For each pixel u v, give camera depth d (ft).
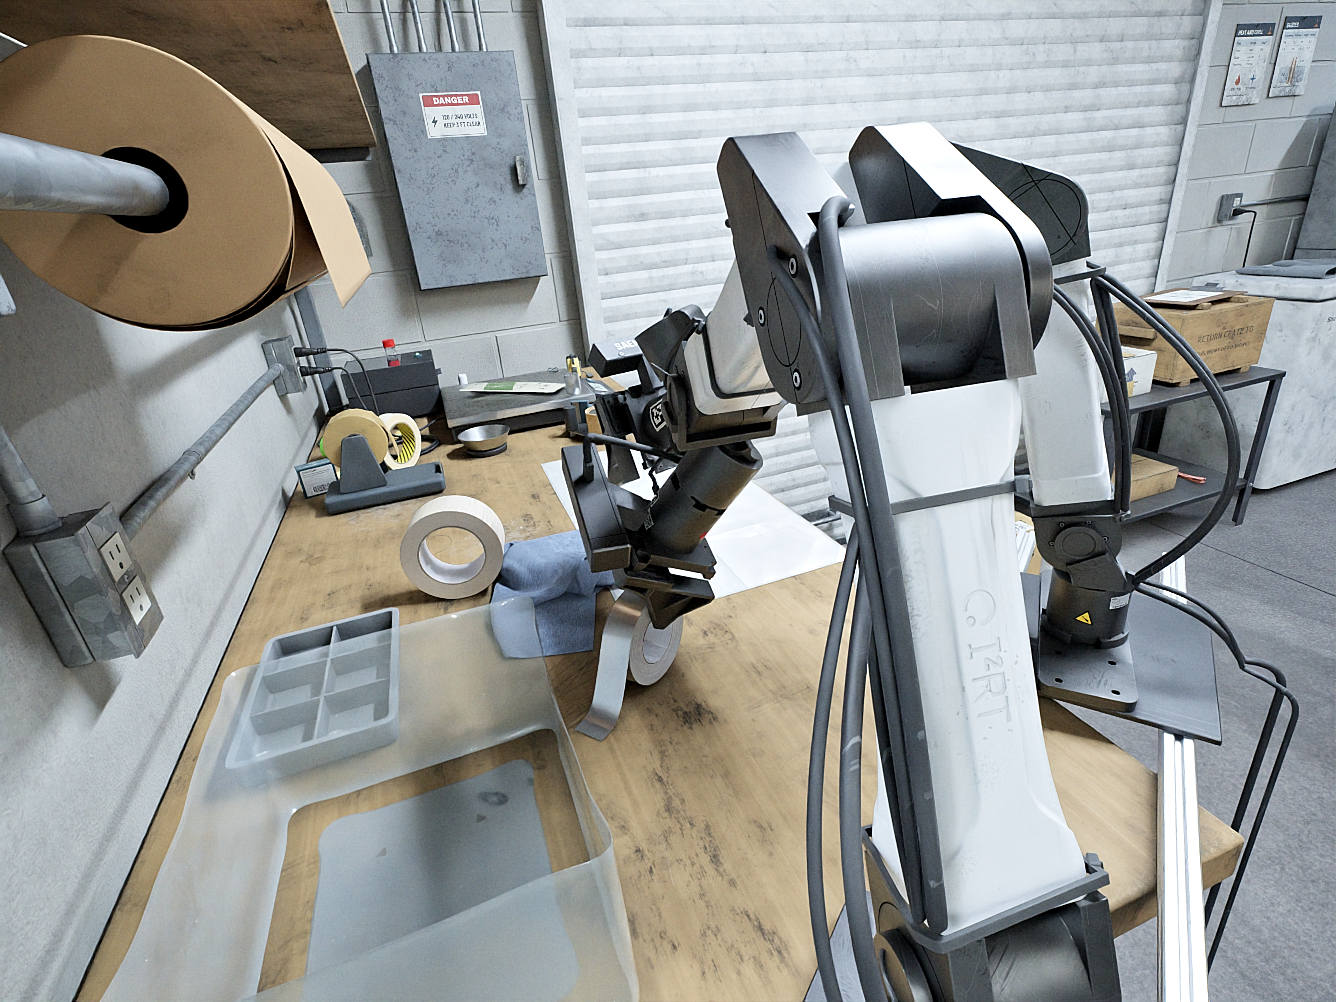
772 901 1.461
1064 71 7.807
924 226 0.779
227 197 1.212
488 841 1.665
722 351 1.342
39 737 1.524
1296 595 7.054
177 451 2.621
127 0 1.787
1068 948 0.817
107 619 1.654
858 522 0.662
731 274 1.207
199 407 2.960
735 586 2.647
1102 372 1.512
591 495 1.741
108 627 1.661
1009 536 0.790
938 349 0.778
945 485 0.765
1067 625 1.977
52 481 1.786
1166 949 1.245
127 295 1.210
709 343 1.405
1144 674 1.879
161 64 1.122
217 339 3.425
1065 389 1.745
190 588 2.460
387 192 5.984
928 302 0.747
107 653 1.680
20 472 1.554
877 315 0.735
